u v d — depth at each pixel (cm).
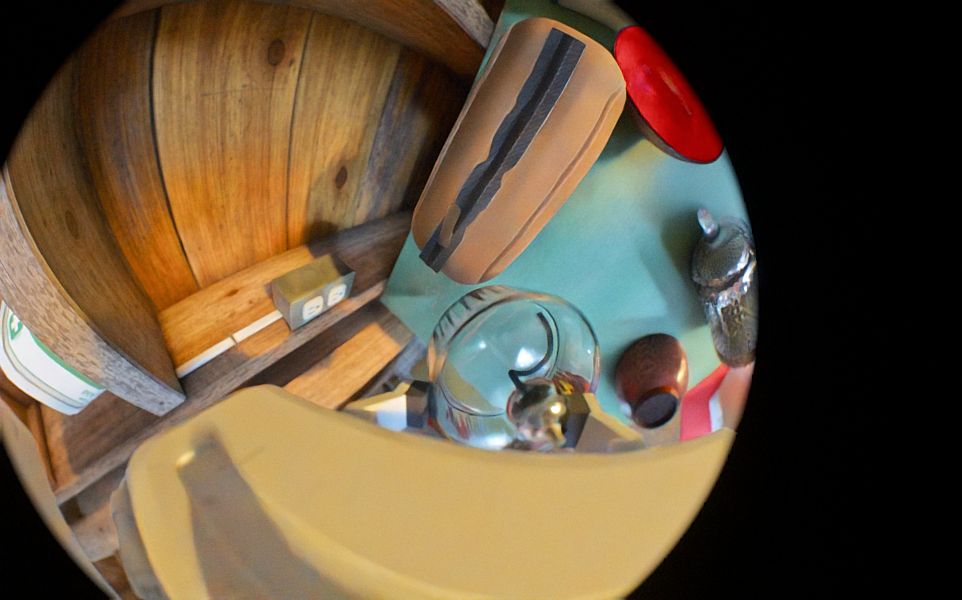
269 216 29.8
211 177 19.2
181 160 15.1
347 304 34.3
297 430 6.0
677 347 7.8
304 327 29.4
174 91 9.2
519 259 21.6
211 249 25.8
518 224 11.5
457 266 15.2
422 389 9.5
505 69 6.4
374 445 5.2
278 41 11.4
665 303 9.4
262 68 13.2
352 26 13.3
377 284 37.8
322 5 8.3
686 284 6.7
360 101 24.3
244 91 14.3
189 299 26.7
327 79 18.7
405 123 33.2
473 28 8.5
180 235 20.9
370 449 5.1
